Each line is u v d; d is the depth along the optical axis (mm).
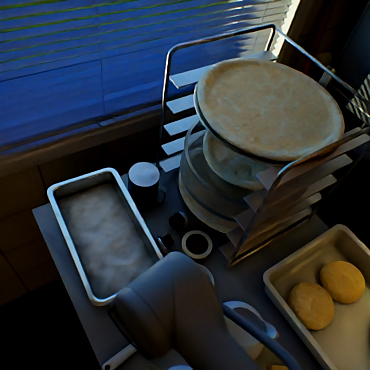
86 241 788
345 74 1320
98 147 1067
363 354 789
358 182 1931
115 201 867
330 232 889
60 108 888
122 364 709
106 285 736
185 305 276
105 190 884
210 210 829
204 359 263
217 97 724
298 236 957
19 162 914
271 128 692
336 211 1764
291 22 1111
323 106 762
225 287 839
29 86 794
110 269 759
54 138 964
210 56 1048
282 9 1063
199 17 918
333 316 833
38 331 1516
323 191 1978
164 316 269
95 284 739
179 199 973
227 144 653
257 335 298
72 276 802
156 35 877
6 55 712
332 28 1288
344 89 1347
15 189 1006
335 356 778
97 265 761
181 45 713
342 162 782
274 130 690
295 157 643
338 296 836
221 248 861
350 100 1343
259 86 770
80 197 859
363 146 1305
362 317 842
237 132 670
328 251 940
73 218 818
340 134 700
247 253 892
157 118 1091
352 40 1248
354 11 1281
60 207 840
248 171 815
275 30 837
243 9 982
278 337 786
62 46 759
